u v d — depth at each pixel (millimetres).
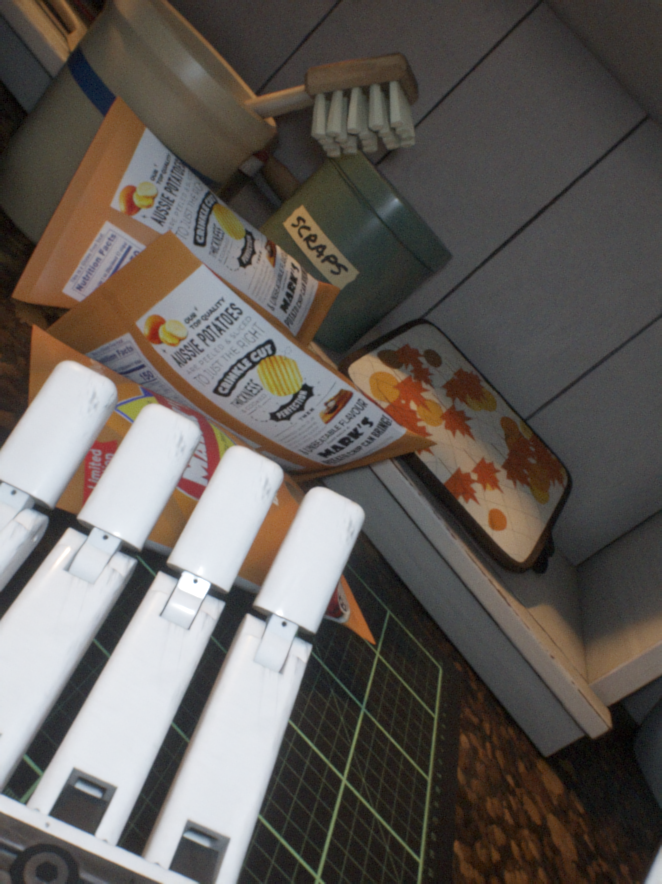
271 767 122
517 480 517
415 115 695
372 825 289
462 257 701
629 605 535
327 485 497
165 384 326
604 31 572
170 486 144
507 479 509
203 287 286
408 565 486
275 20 725
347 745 312
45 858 86
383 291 500
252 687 129
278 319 425
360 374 477
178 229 369
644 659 456
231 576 141
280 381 322
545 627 479
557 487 551
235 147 395
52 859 86
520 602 476
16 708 111
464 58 674
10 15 506
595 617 562
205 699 263
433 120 691
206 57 444
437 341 572
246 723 125
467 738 411
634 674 459
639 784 596
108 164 355
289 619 140
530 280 684
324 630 362
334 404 340
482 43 667
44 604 124
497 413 560
